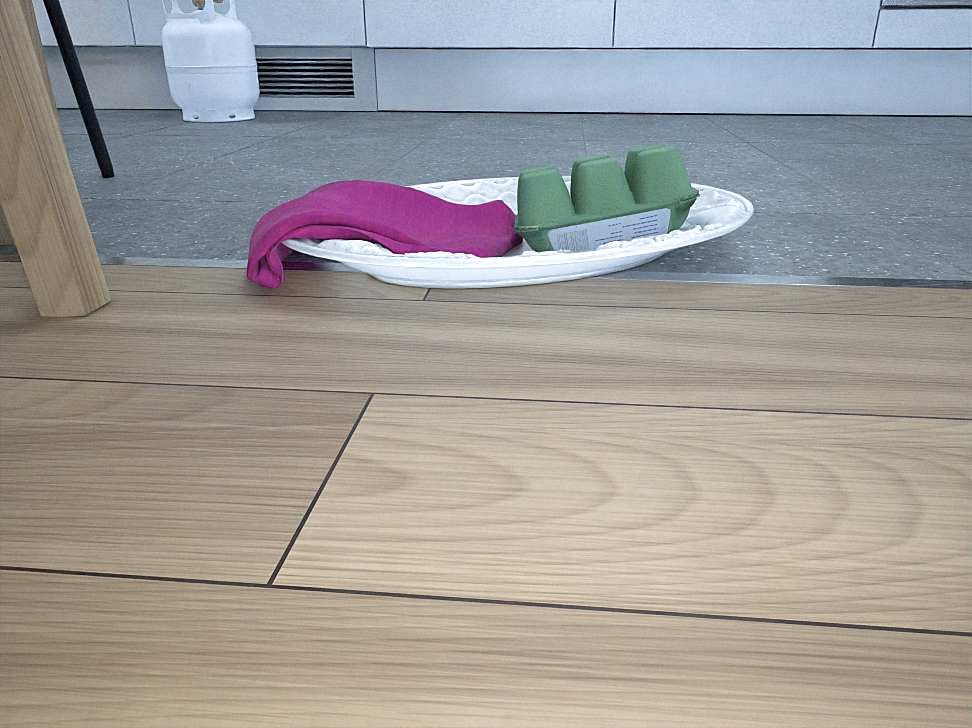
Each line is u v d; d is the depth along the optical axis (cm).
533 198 59.0
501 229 66.7
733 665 23.5
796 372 44.0
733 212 62.0
